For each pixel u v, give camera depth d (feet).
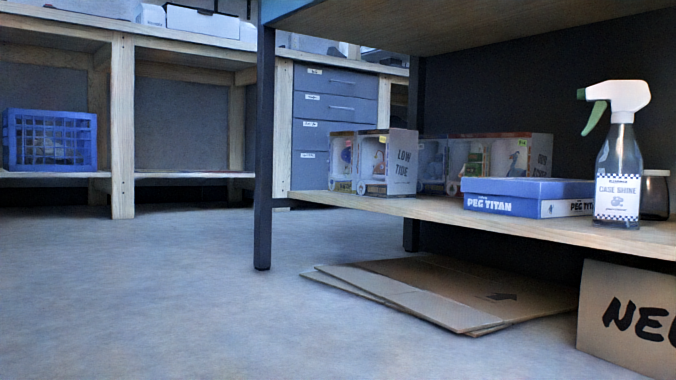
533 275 4.226
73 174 6.852
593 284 2.513
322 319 2.974
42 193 8.451
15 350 2.389
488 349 2.572
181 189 9.811
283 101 8.494
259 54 4.086
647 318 2.284
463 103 4.814
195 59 8.848
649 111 3.468
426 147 4.552
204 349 2.467
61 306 3.081
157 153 9.503
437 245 5.122
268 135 4.117
